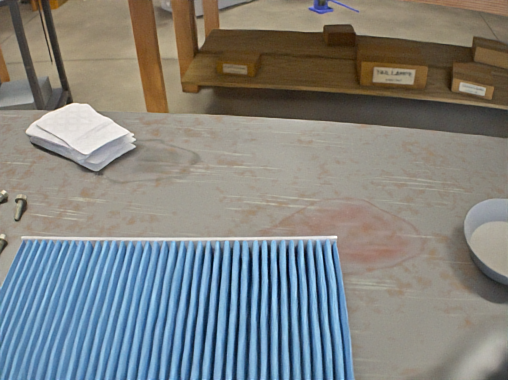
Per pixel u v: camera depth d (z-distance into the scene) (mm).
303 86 2109
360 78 2077
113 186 636
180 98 2511
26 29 3608
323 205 589
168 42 3094
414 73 2018
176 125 739
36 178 659
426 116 2289
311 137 698
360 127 713
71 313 456
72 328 434
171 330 436
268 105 2412
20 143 732
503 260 497
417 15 3377
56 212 602
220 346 415
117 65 2879
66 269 496
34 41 3362
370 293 484
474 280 484
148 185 634
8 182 656
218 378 391
